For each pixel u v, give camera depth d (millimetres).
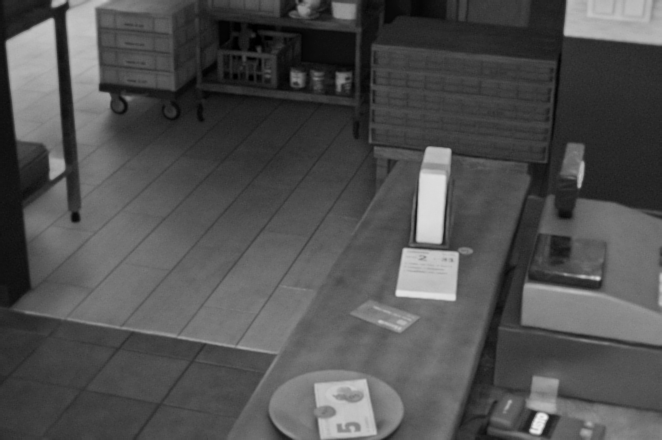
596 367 1695
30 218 4445
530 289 1684
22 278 3838
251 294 3907
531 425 1588
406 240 1812
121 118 5537
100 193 4685
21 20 3802
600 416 1683
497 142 3698
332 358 1479
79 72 6217
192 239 4299
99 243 4251
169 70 5360
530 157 3688
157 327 3687
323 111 5687
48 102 5741
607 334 1679
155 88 5425
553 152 3050
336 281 1678
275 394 1367
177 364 3482
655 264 1791
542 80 3576
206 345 3589
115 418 3211
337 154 5144
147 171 4918
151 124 5465
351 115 5640
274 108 5715
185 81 5508
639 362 1672
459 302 1626
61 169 4256
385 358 1482
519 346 1716
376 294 1643
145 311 3782
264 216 4505
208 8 5258
